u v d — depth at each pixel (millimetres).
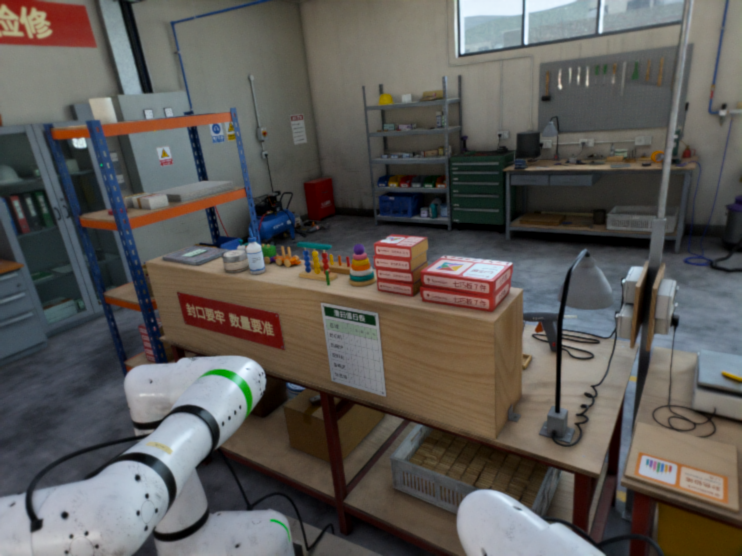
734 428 1485
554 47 5573
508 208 5784
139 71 5296
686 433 1480
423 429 2320
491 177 5986
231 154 6455
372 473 2256
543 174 5875
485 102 6184
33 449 3005
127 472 656
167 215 2461
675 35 4978
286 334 1901
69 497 622
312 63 7377
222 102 6250
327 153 7792
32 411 3398
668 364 1819
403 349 1600
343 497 2121
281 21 6917
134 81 5223
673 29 4972
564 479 2124
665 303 1614
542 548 607
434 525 1963
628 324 1703
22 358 4181
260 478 2570
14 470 2844
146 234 5606
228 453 2518
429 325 1508
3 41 4350
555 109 5759
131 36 5195
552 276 4753
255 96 6678
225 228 6511
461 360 1487
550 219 5740
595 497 2024
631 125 5426
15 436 3149
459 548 1859
